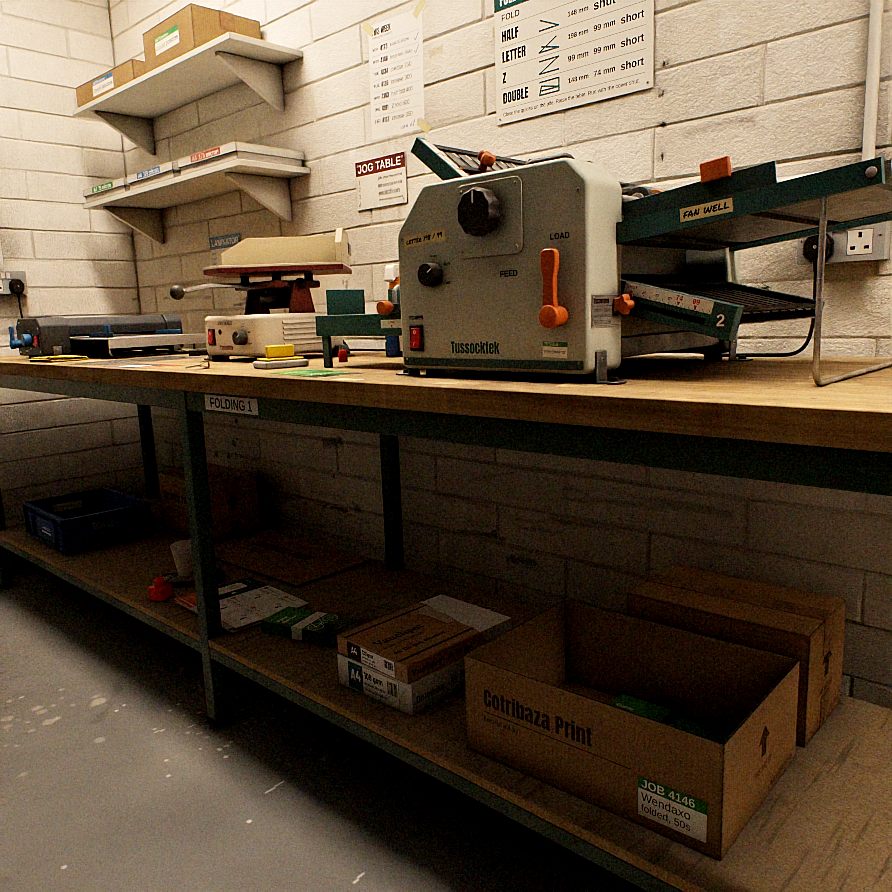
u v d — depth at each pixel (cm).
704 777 102.5
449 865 135.1
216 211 279.8
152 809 153.6
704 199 102.3
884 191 96.5
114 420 327.8
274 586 214.2
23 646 234.0
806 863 102.1
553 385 107.3
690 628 138.7
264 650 173.3
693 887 99.1
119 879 134.7
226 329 192.2
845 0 134.8
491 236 113.2
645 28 159.7
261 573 223.3
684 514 170.7
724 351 137.7
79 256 311.0
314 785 159.5
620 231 106.9
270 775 163.6
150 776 164.8
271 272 192.3
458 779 127.5
